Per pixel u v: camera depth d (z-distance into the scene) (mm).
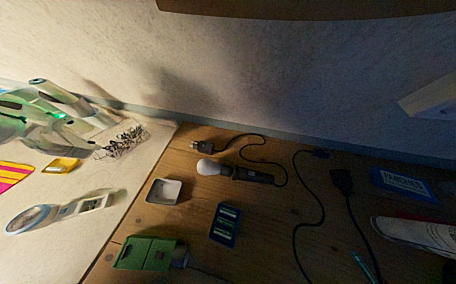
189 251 294
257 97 336
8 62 490
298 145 460
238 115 421
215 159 430
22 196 422
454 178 399
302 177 396
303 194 367
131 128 557
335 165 417
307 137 434
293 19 178
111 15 257
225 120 464
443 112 235
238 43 238
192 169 410
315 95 292
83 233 363
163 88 396
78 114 472
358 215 340
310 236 314
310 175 398
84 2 253
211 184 383
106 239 354
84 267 328
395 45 200
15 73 543
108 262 294
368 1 157
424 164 419
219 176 397
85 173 457
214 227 321
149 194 361
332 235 316
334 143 428
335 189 375
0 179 451
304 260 291
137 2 227
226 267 284
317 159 429
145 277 279
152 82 385
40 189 432
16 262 342
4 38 394
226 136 485
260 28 212
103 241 352
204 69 302
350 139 393
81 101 454
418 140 343
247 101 357
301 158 431
